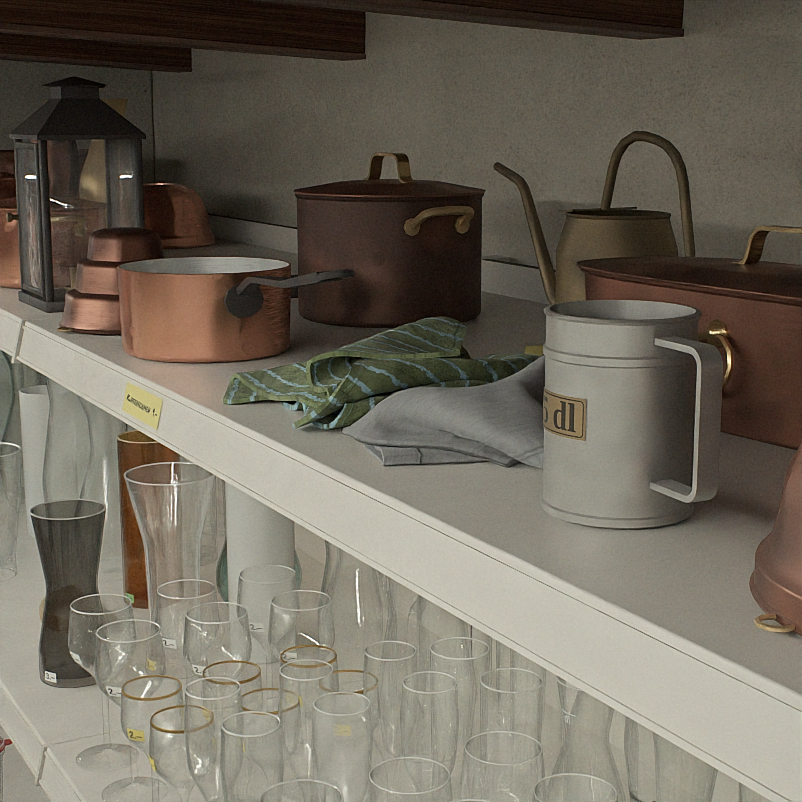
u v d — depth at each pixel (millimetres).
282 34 2044
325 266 1482
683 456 767
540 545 734
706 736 584
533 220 1410
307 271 1507
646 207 1574
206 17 1985
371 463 906
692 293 996
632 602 648
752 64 1409
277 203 2440
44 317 1556
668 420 754
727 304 969
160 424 1153
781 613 618
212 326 1259
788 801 539
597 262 1115
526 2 1396
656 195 1557
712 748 580
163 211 2337
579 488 764
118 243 1441
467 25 1860
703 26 1466
